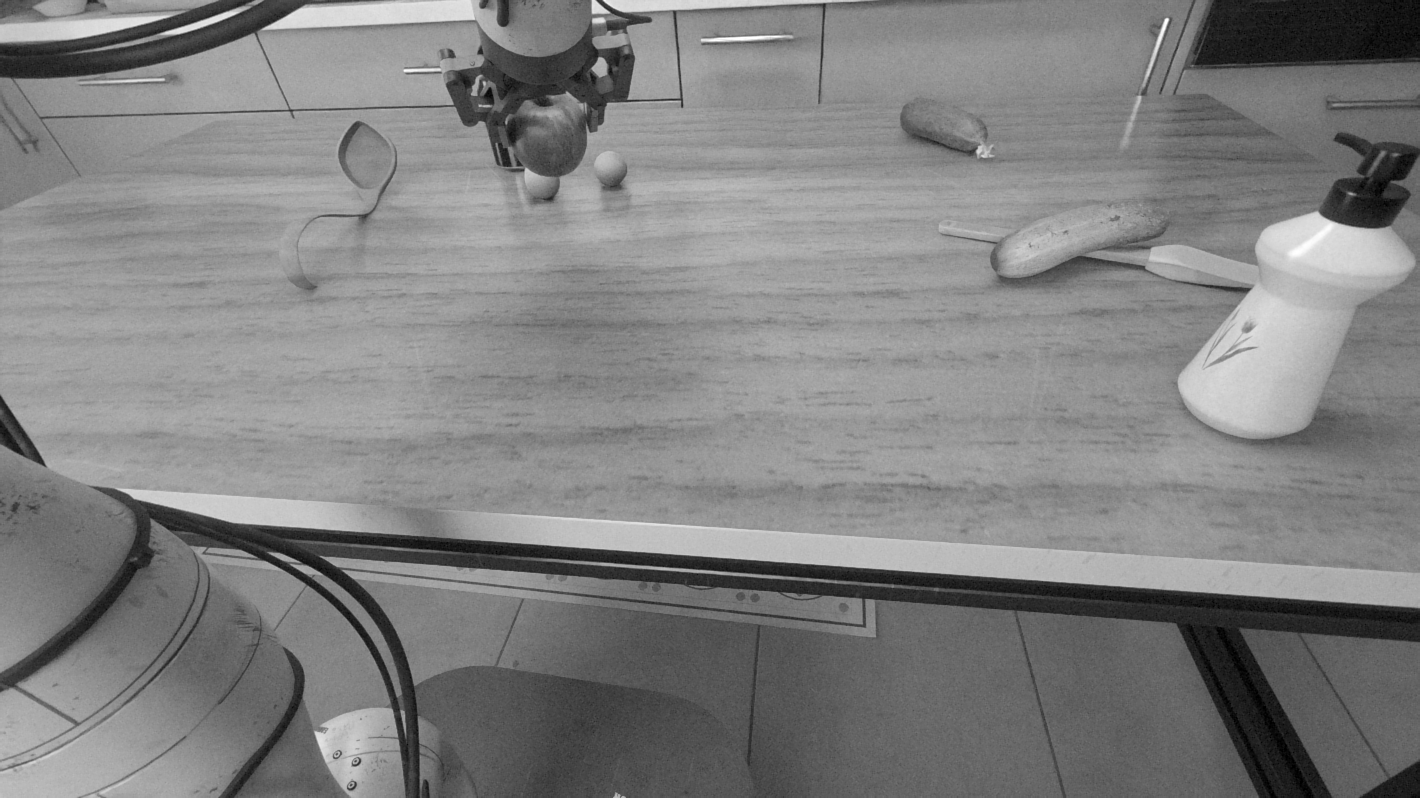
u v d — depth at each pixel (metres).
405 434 0.463
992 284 0.576
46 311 0.646
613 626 1.147
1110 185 0.729
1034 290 0.564
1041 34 1.021
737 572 0.426
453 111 1.227
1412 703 0.966
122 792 0.234
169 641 0.232
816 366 0.497
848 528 0.373
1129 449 0.409
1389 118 1.031
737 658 1.086
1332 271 0.334
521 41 0.386
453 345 0.552
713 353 0.519
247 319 0.609
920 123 0.863
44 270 0.724
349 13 1.102
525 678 0.766
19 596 0.191
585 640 1.129
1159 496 0.378
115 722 0.221
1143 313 0.526
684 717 0.719
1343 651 1.033
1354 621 0.375
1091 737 0.956
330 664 1.123
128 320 0.621
